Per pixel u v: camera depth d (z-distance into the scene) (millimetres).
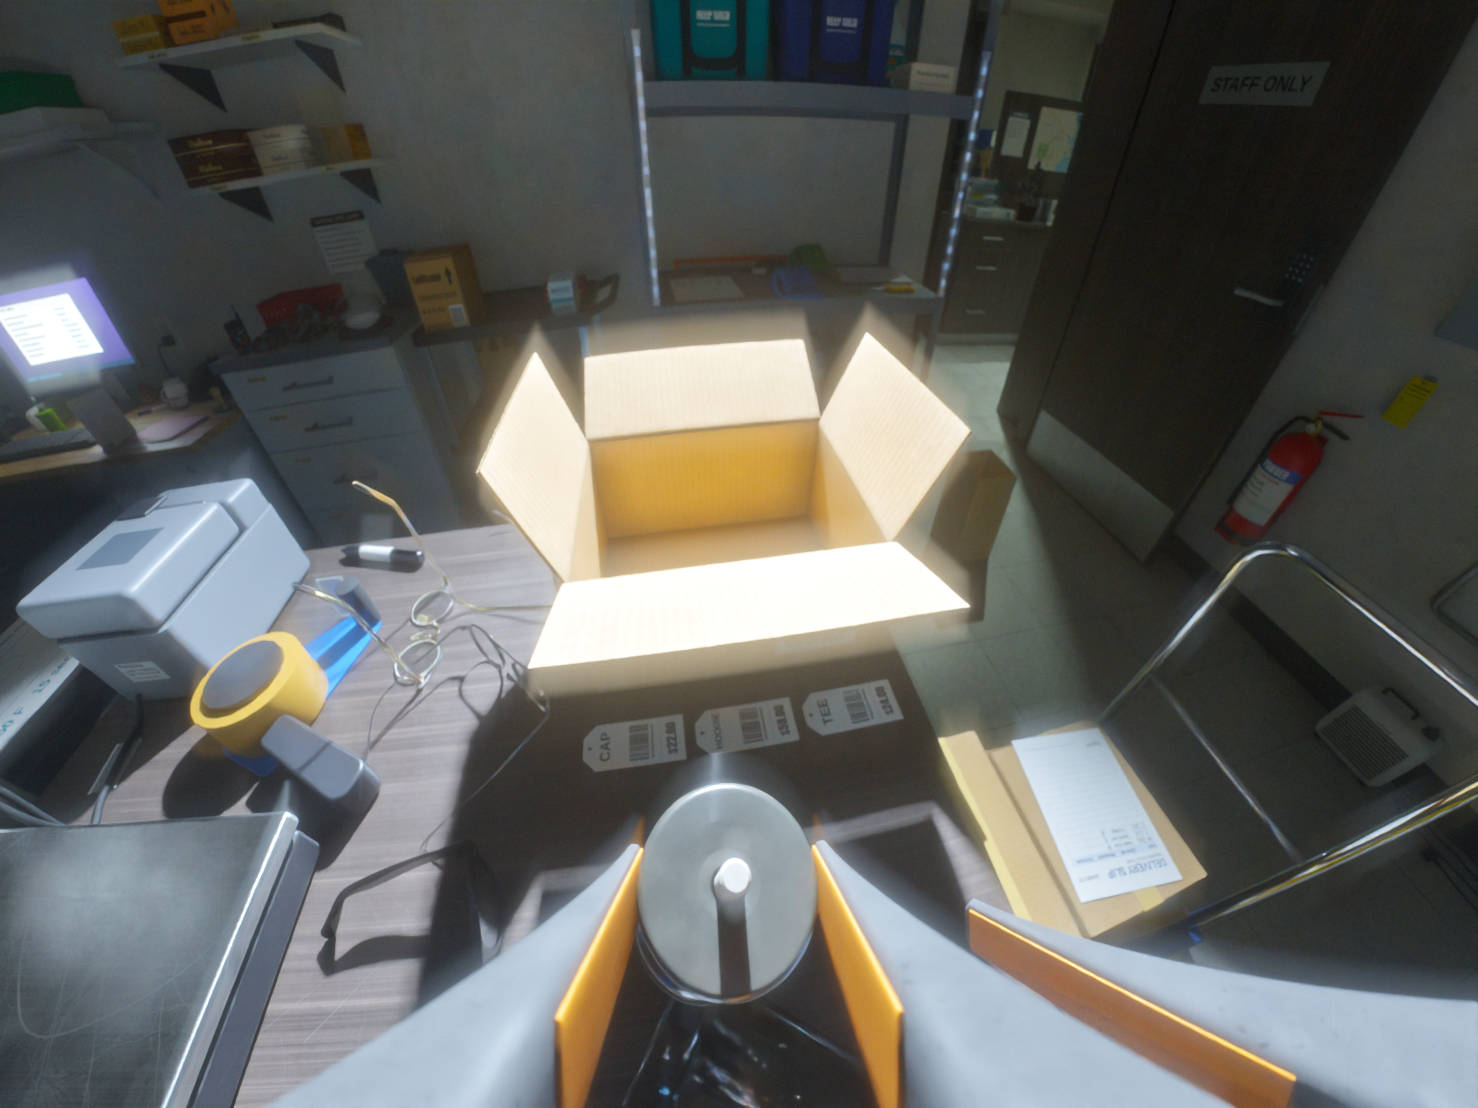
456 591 518
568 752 384
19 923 216
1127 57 1645
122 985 203
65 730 401
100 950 213
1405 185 985
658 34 974
